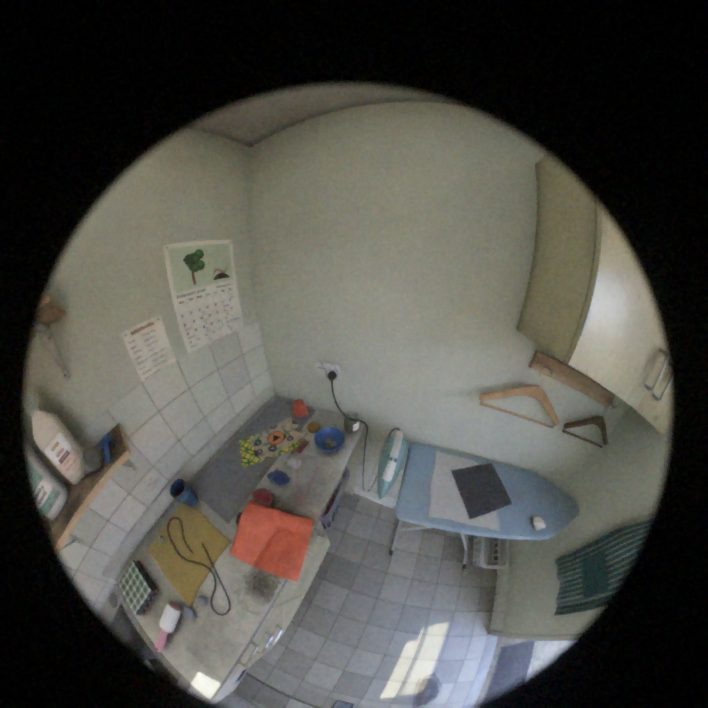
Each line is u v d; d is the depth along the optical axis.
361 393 0.825
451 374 0.608
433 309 0.504
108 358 0.221
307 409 0.956
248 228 0.488
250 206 0.414
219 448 0.719
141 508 0.346
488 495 0.568
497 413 0.606
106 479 0.160
